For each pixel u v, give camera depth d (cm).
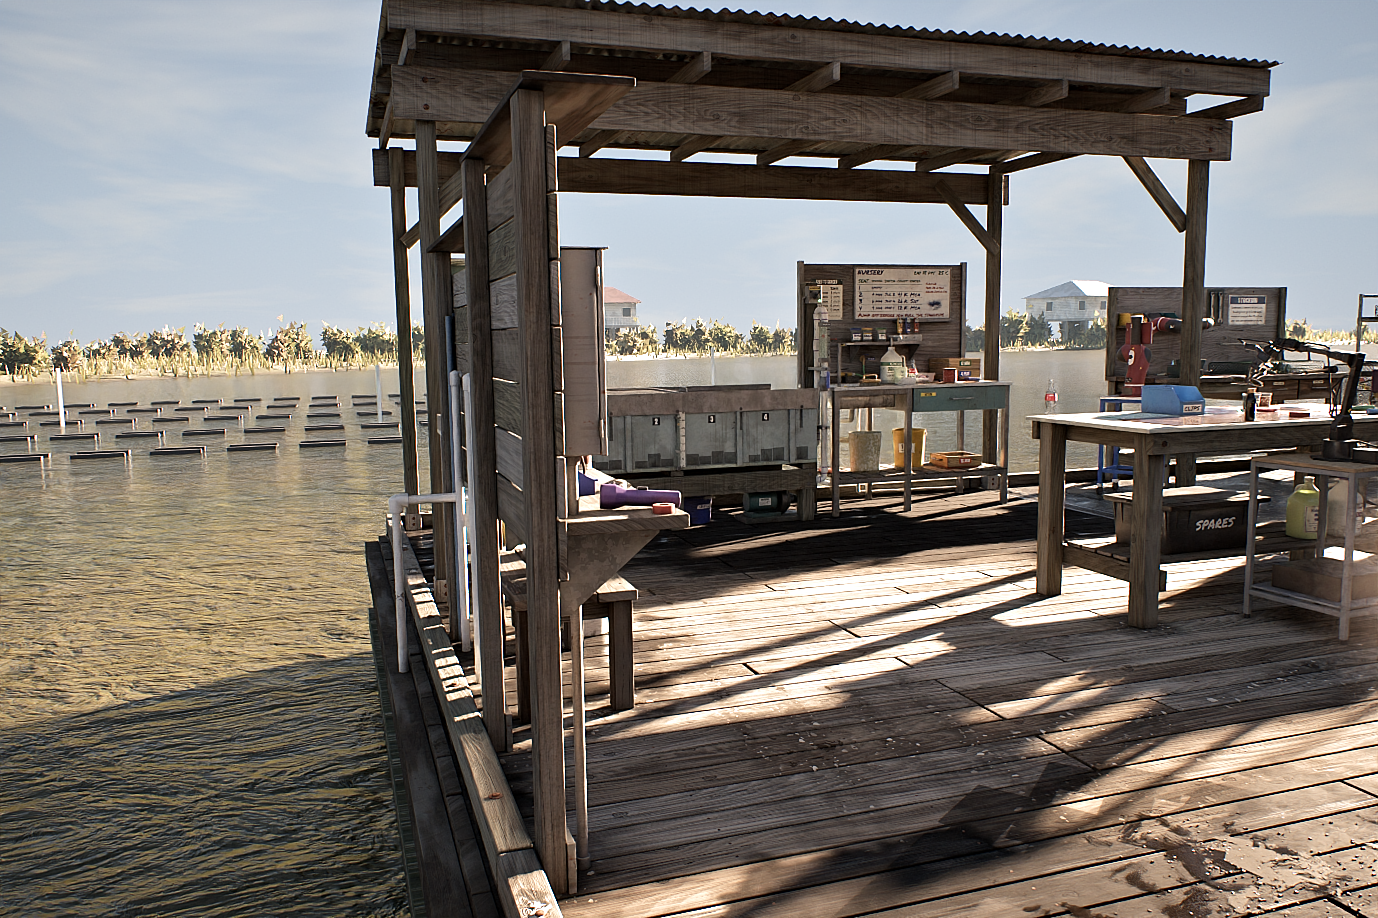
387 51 504.3
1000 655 410.6
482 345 306.4
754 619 467.8
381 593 563.5
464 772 298.7
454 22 454.1
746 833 267.8
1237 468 939.4
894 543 632.3
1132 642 425.1
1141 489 438.4
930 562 578.6
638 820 275.0
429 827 292.2
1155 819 271.3
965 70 536.8
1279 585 449.3
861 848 258.3
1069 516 716.8
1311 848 255.0
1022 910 229.6
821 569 565.3
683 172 742.8
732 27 494.5
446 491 434.4
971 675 387.2
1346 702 353.7
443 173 690.2
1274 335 930.1
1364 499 675.3
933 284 798.6
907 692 369.9
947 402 745.5
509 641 439.4
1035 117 580.2
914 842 261.0
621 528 234.6
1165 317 885.1
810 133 538.1
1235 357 918.5
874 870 247.6
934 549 613.1
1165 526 465.0
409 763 336.6
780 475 703.1
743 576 551.6
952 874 245.3
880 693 369.3
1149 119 604.8
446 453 432.6
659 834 267.1
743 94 524.2
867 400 733.6
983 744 322.3
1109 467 813.2
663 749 322.1
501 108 238.1
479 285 304.3
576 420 233.6
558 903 235.2
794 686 378.0
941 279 800.4
